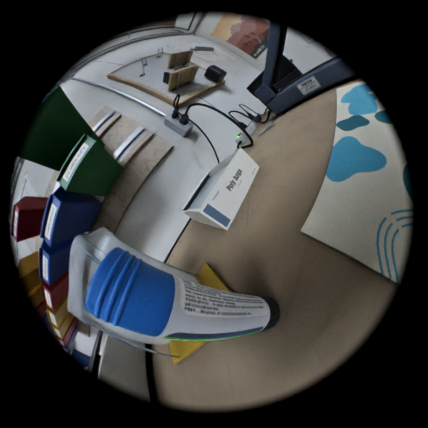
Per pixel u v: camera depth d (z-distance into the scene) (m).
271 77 0.142
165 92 0.288
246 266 0.095
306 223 0.066
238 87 0.456
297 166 0.104
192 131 0.377
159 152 0.322
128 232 0.314
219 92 0.408
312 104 0.117
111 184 0.251
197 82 0.333
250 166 0.173
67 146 0.097
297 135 0.128
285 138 0.155
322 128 0.082
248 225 0.127
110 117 0.225
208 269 0.128
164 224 0.362
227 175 0.155
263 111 0.536
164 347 0.083
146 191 0.333
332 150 0.062
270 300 0.052
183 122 0.305
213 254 0.150
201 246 0.193
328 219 0.052
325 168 0.069
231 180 0.158
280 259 0.072
